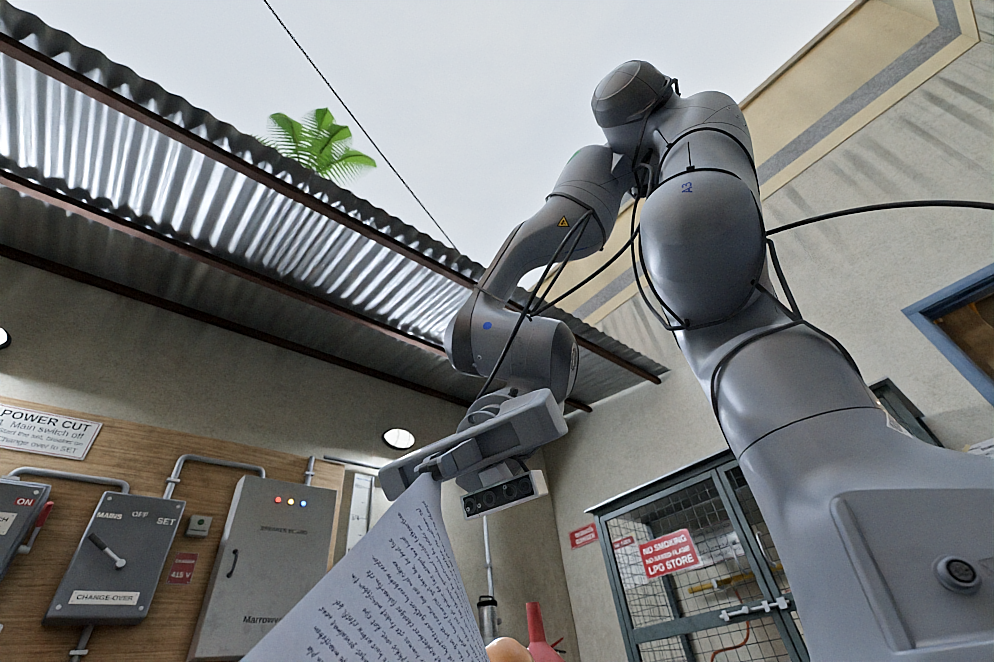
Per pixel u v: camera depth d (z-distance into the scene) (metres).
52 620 1.473
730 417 0.360
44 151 1.656
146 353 2.237
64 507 1.714
